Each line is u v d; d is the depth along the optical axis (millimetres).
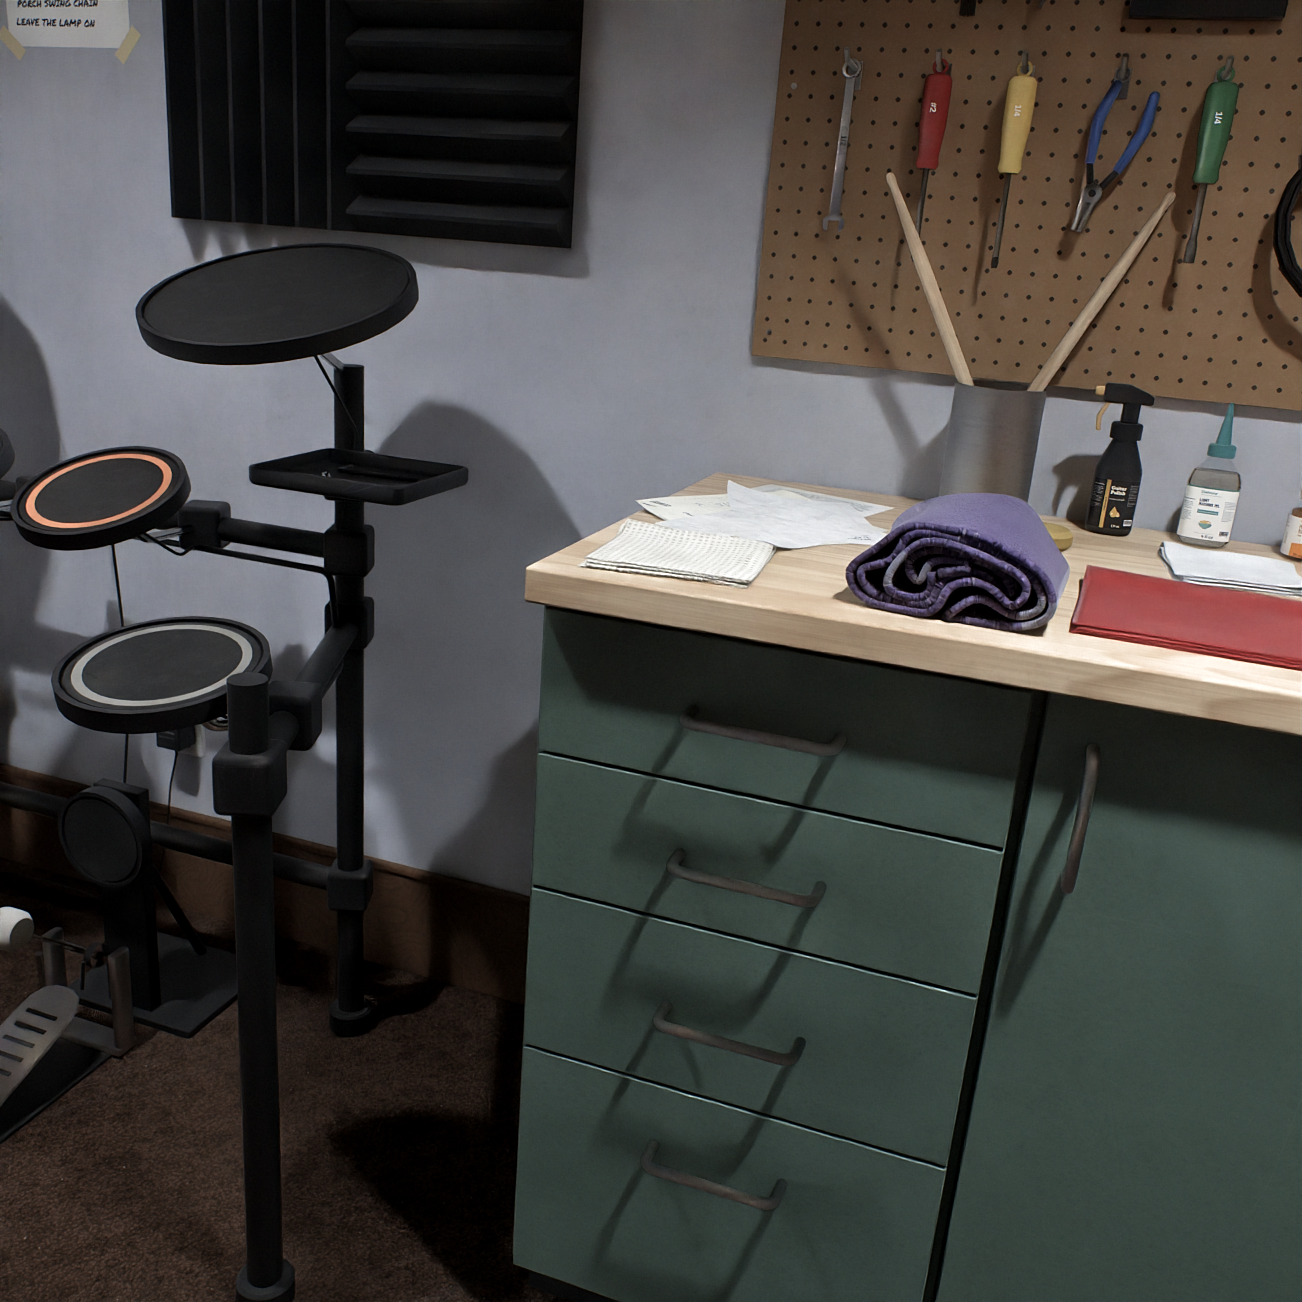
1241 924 959
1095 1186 1062
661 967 1152
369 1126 1649
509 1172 1587
